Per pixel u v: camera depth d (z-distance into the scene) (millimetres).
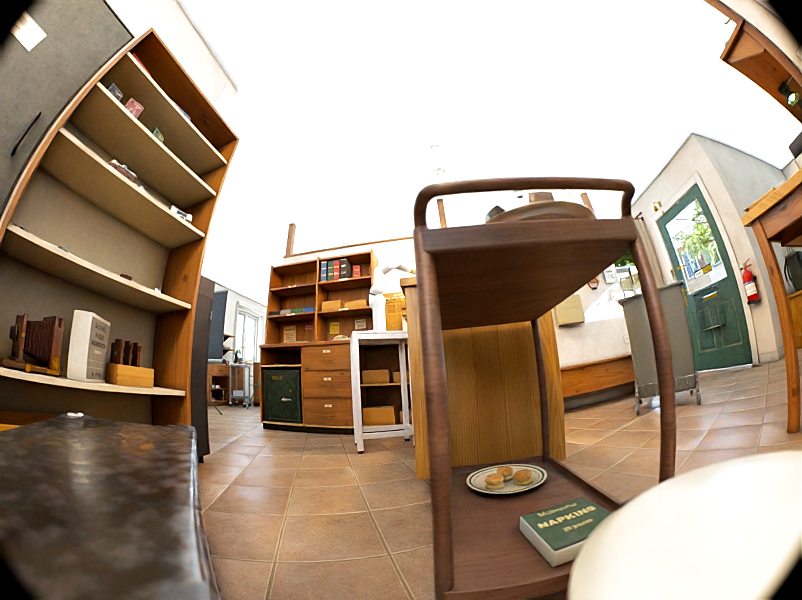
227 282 5275
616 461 837
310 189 2904
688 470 492
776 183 1160
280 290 2993
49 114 285
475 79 1668
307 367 2557
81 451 193
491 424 975
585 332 2562
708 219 1718
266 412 2492
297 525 674
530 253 413
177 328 941
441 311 749
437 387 351
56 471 110
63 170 400
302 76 1552
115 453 245
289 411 2478
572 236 374
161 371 902
